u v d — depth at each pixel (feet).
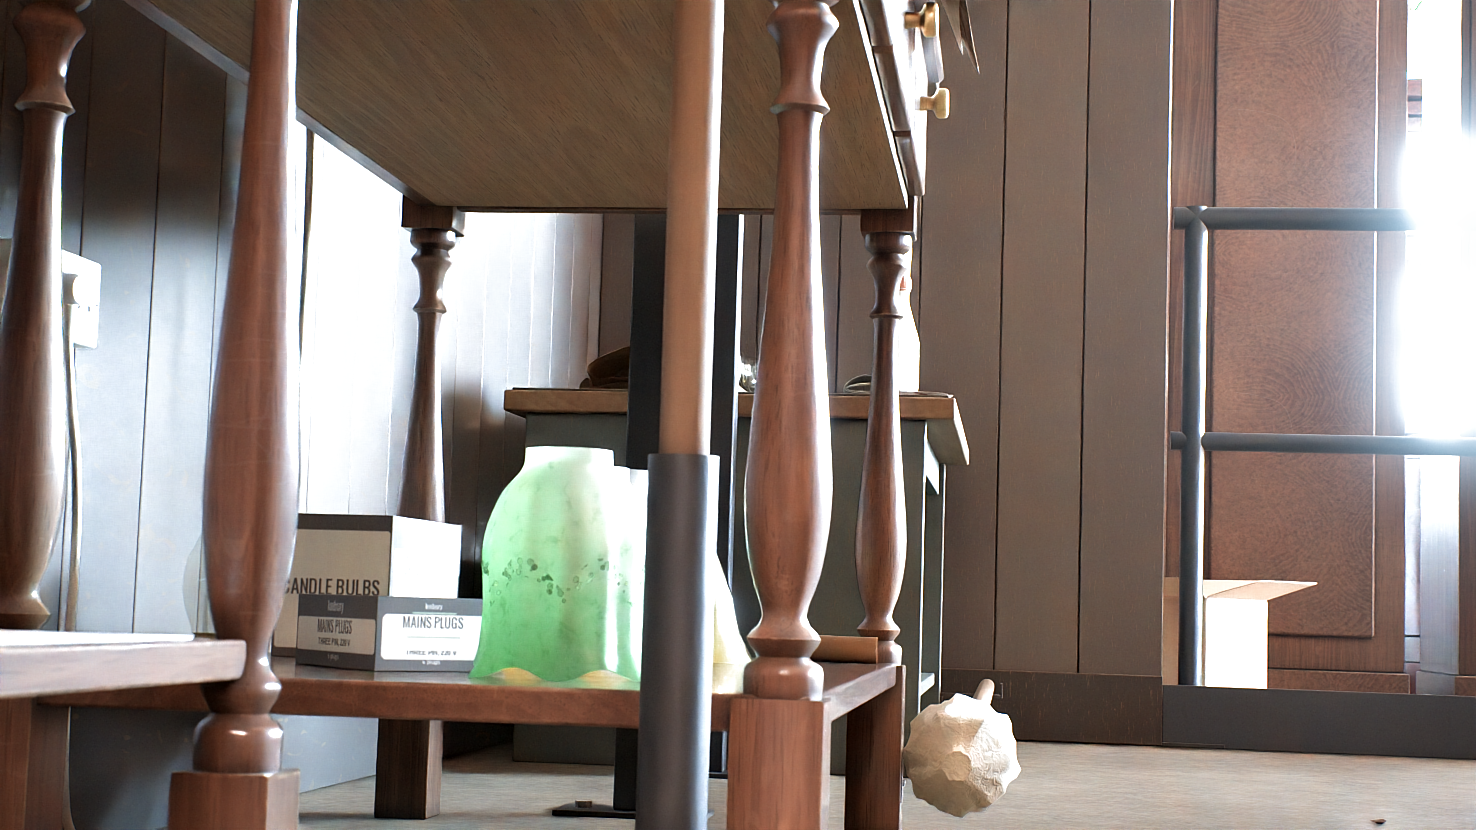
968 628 12.552
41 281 4.270
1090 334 12.614
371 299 8.437
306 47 5.131
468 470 9.982
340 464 8.091
